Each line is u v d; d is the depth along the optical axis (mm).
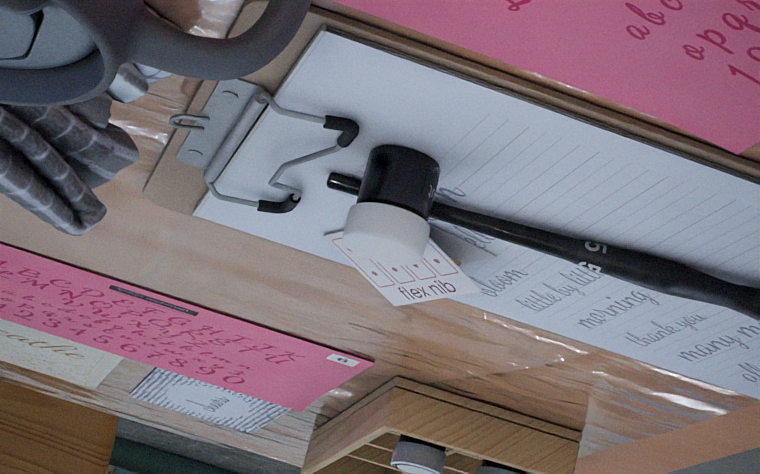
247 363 1024
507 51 546
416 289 739
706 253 657
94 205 572
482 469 994
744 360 770
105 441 1606
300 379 1030
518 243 671
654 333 765
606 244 674
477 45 547
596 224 657
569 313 768
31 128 550
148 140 708
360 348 935
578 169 610
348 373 987
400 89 583
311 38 567
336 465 1161
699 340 759
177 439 5586
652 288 671
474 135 604
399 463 981
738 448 940
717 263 664
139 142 713
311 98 609
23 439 1603
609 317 760
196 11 578
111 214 816
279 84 610
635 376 857
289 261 817
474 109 583
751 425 890
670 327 752
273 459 1299
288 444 1231
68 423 1609
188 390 1136
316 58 575
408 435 965
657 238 655
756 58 508
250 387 1077
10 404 1608
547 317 781
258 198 724
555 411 960
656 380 855
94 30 336
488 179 640
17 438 1603
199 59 362
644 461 1020
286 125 639
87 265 912
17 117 545
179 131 679
